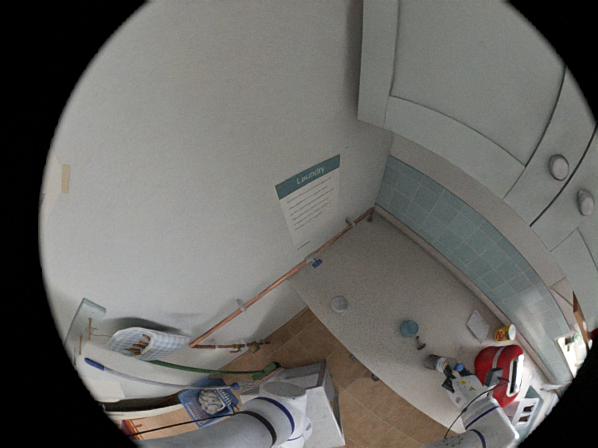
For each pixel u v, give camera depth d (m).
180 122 0.142
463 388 0.192
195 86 0.123
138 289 0.195
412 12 0.079
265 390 0.311
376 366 0.458
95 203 0.075
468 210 0.467
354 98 0.327
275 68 0.179
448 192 0.505
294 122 0.280
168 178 0.174
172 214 0.210
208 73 0.122
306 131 0.313
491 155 0.148
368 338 0.527
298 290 0.649
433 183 0.540
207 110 0.161
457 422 0.210
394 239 0.790
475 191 0.415
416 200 0.651
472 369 0.363
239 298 0.526
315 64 0.211
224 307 0.489
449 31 0.073
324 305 0.612
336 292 0.643
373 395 0.895
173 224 0.220
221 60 0.120
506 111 0.095
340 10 0.130
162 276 0.243
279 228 0.458
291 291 0.845
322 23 0.145
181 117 0.138
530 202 0.119
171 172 0.174
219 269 0.375
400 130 0.252
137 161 0.119
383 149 0.580
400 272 0.685
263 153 0.281
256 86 0.185
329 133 0.358
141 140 0.109
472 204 0.448
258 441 0.116
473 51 0.073
